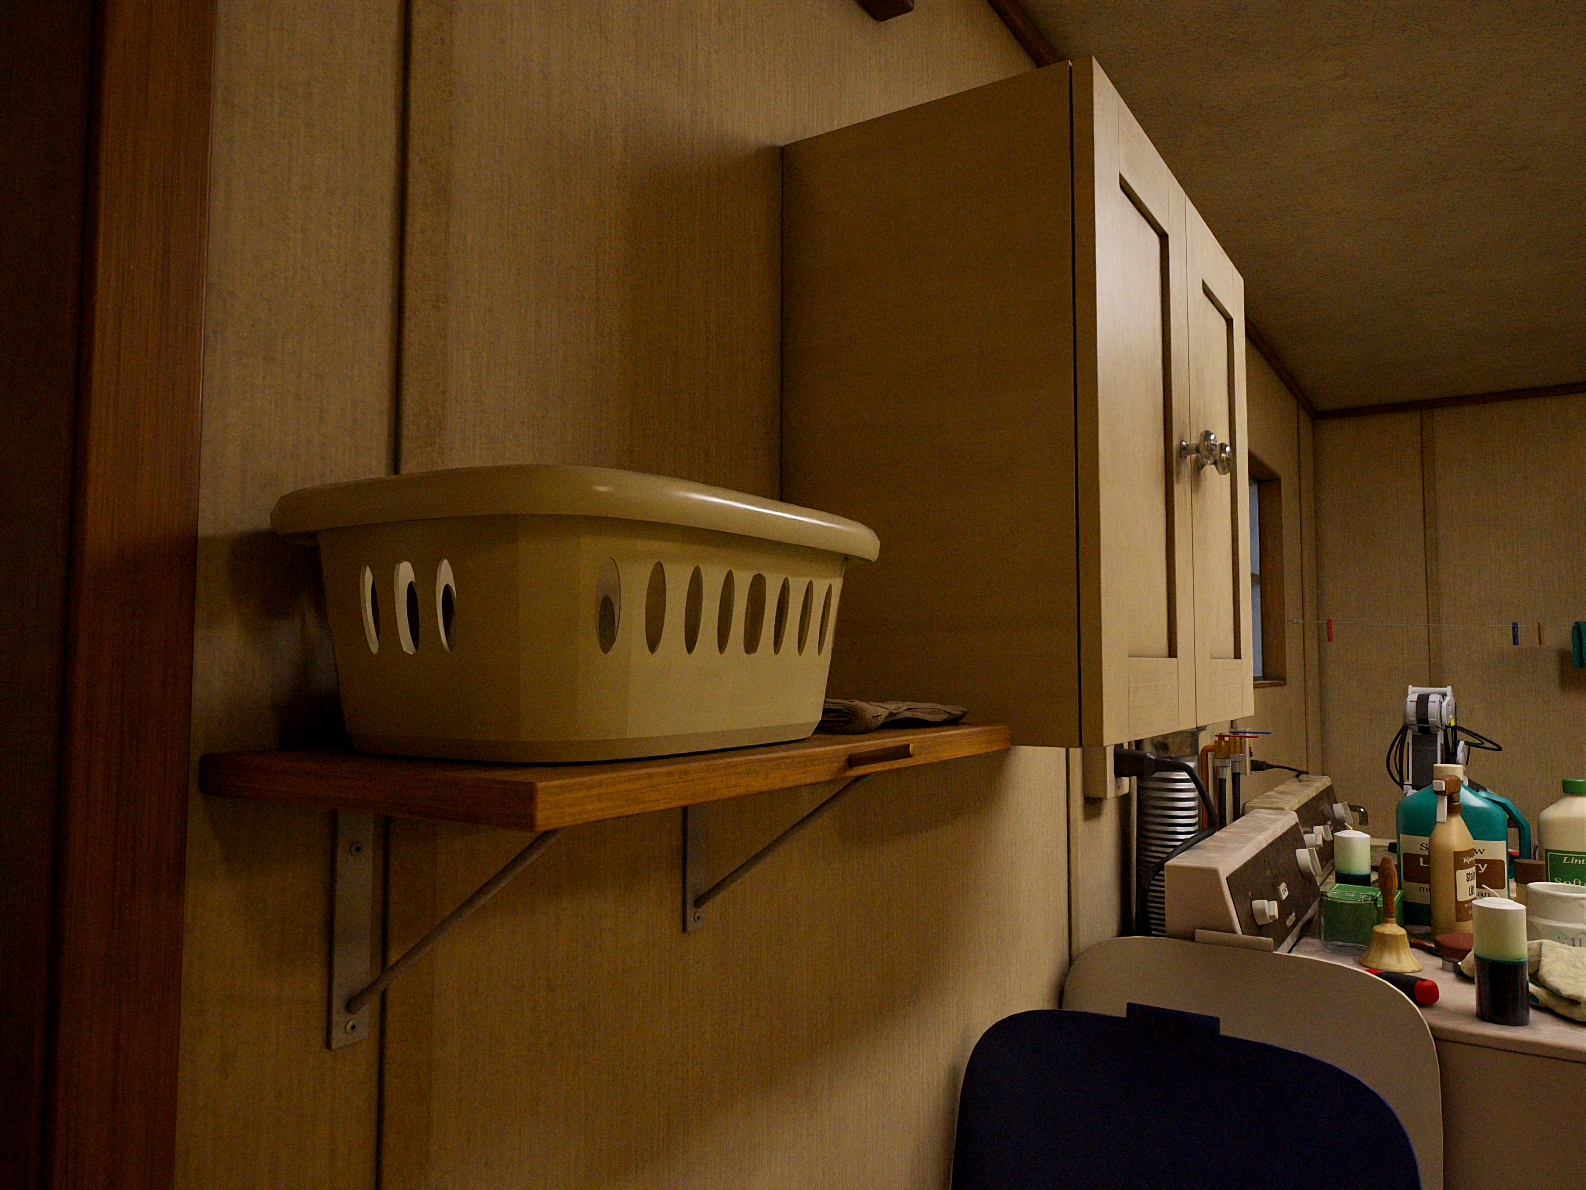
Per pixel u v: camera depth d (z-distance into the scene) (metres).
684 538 0.527
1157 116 1.880
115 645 0.519
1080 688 0.871
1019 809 1.508
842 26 1.158
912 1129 1.211
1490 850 1.836
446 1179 0.683
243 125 0.593
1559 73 1.741
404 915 0.656
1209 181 2.134
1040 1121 1.245
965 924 1.346
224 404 0.579
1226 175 2.108
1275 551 3.415
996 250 0.924
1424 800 1.887
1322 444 4.094
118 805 0.517
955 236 0.945
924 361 0.955
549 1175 0.756
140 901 0.524
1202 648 1.146
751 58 1.011
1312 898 1.969
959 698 0.920
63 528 0.512
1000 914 1.440
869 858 1.149
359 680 0.538
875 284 0.985
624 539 0.499
